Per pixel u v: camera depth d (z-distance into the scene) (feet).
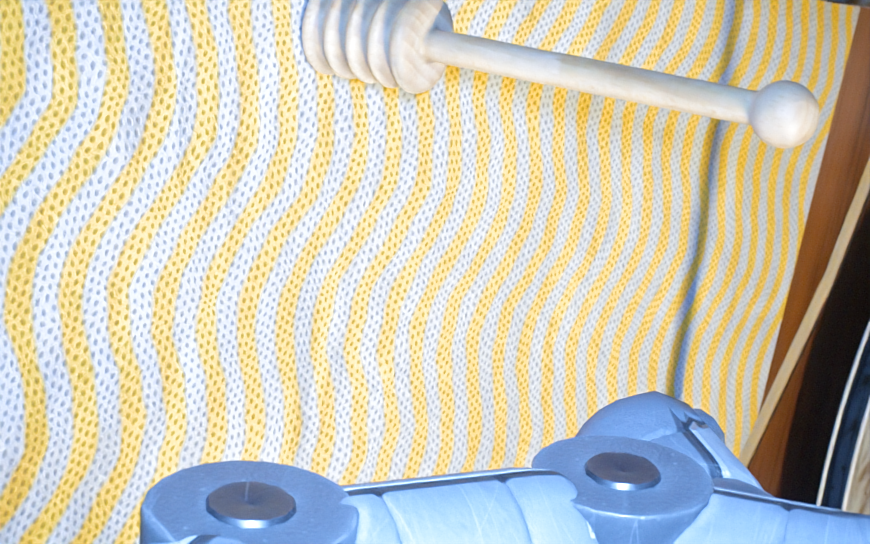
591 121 1.692
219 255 1.303
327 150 1.379
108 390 1.240
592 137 1.700
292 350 1.397
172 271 1.266
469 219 1.559
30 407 1.183
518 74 1.255
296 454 1.430
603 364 1.815
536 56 1.247
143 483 1.290
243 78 1.283
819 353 2.284
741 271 2.034
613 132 1.730
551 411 1.749
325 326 1.425
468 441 1.637
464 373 1.606
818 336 2.269
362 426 1.494
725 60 1.889
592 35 1.660
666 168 1.834
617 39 1.698
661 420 0.687
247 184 1.312
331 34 1.306
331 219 1.401
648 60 1.755
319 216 1.388
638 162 1.783
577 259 1.726
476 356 1.616
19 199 1.137
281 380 1.394
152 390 1.276
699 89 1.183
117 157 1.199
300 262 1.382
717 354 2.029
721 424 2.079
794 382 2.238
